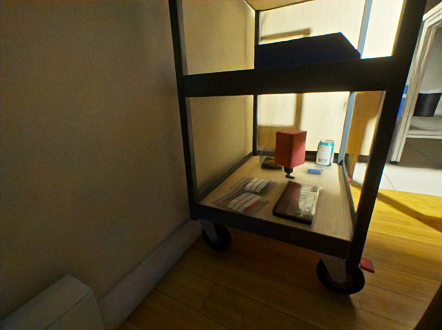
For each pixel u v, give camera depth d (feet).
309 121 3.575
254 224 1.609
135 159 1.408
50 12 0.894
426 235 2.181
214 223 1.987
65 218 1.051
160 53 1.495
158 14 1.434
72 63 0.994
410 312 1.441
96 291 1.262
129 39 1.255
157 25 1.438
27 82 0.854
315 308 1.492
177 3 1.335
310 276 1.751
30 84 0.863
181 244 2.008
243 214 1.639
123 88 1.259
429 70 10.883
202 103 2.087
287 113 3.701
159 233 1.731
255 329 1.374
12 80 0.813
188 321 1.438
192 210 1.879
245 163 3.110
